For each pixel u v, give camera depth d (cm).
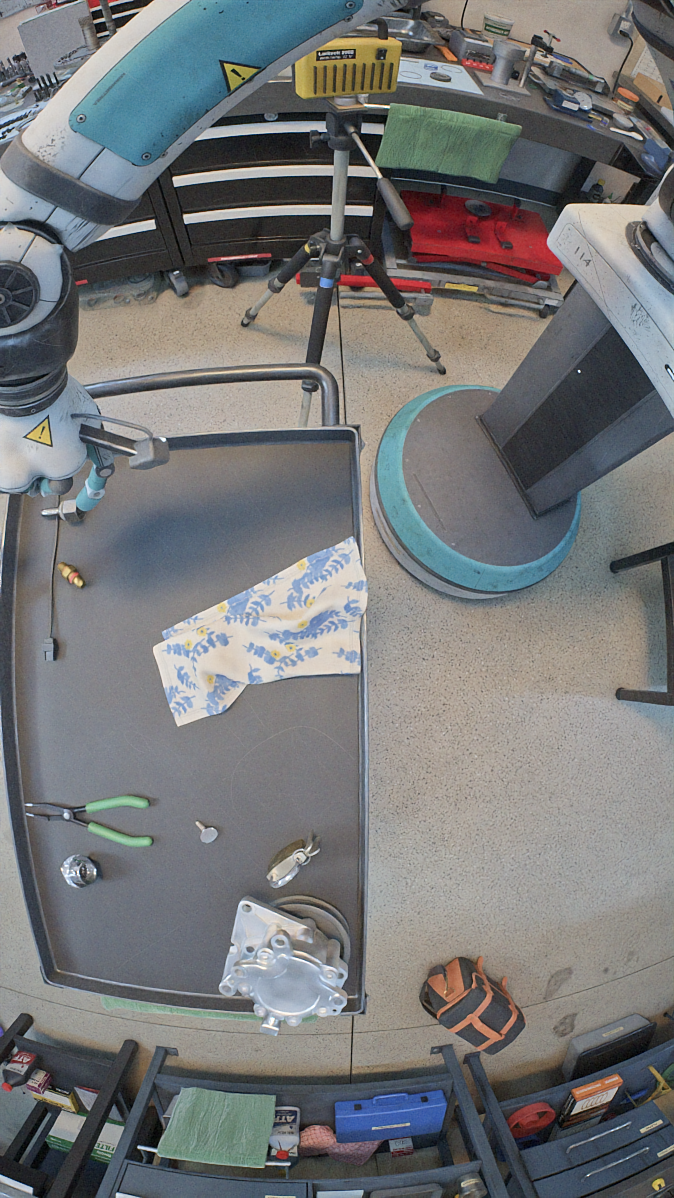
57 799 51.4
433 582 125.6
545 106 57.2
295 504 53.7
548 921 128.9
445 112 60.9
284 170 88.1
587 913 128.8
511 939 128.6
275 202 102.0
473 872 130.7
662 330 33.1
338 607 49.2
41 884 50.5
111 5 40.1
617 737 133.3
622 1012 124.4
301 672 50.5
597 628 135.8
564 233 36.1
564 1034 124.3
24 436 26.0
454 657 135.4
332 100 42.2
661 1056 91.3
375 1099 102.4
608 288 36.1
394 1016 126.7
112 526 53.7
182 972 49.7
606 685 134.6
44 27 39.8
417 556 117.5
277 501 53.8
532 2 41.9
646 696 117.6
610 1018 124.3
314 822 51.3
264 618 50.7
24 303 16.6
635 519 138.4
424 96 59.4
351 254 79.3
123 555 53.4
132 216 100.7
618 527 138.1
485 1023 104.9
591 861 130.4
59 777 51.6
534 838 131.3
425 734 133.9
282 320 143.4
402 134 68.8
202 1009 46.6
